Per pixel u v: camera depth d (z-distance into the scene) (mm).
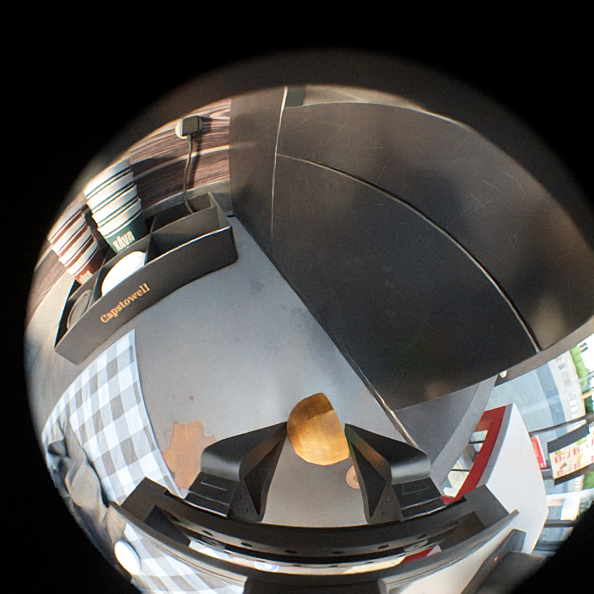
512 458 132
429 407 171
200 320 173
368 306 122
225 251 191
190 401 136
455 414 173
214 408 140
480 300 57
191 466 111
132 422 104
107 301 101
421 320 91
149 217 167
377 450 75
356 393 175
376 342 133
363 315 131
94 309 87
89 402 84
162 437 112
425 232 63
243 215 237
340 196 86
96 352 112
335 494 129
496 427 175
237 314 186
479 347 66
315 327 199
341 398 170
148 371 133
